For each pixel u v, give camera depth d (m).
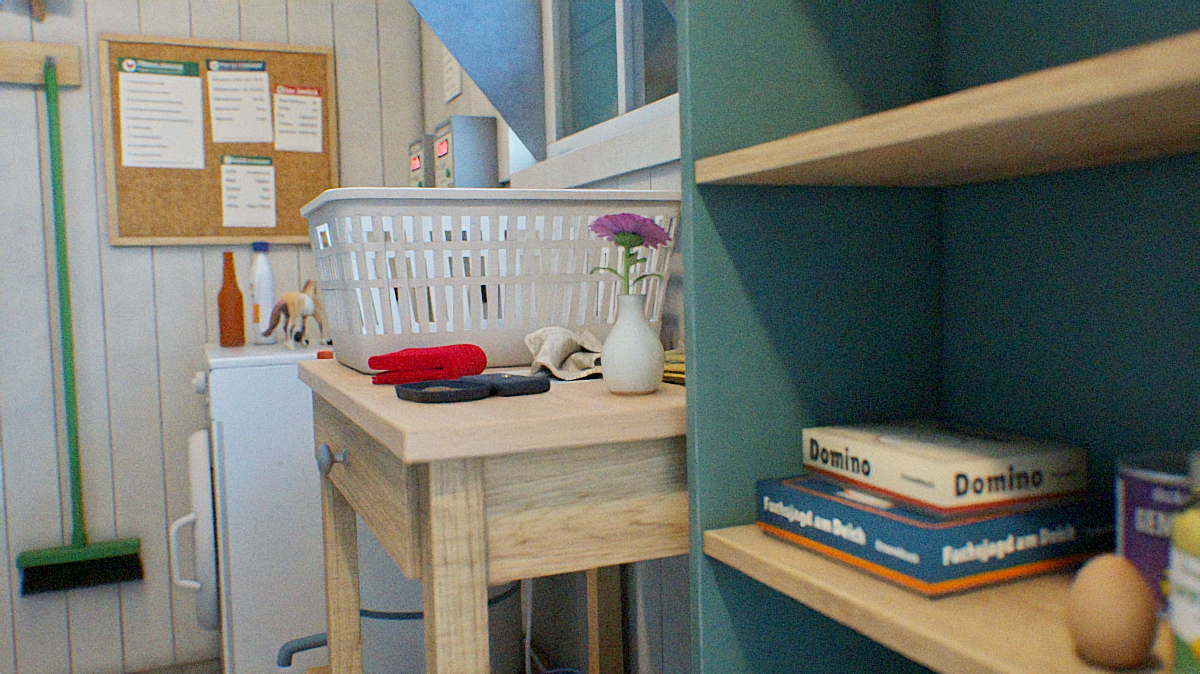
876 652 0.870
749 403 0.806
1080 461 0.667
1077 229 0.746
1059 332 0.766
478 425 0.756
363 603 1.665
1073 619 0.503
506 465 0.798
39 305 2.398
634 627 1.578
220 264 2.557
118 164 2.442
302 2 2.609
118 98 2.436
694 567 0.801
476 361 1.079
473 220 1.168
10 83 2.348
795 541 0.737
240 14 2.550
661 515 0.857
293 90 2.598
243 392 1.951
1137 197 0.698
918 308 0.872
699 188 0.779
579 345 1.125
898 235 0.860
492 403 0.865
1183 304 0.670
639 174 1.478
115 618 2.495
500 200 1.176
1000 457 0.647
